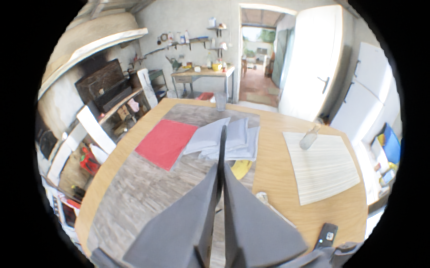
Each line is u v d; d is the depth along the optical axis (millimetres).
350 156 216
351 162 197
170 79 2333
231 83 2001
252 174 250
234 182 56
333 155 244
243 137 225
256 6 839
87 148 961
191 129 374
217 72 1380
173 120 421
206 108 471
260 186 226
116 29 633
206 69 1570
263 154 291
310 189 190
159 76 2343
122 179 228
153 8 970
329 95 1309
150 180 239
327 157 245
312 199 169
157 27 1362
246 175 249
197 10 1057
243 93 2718
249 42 6972
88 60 670
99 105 1140
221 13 1055
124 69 1646
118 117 1858
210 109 463
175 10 1061
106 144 1191
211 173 67
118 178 228
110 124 1664
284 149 296
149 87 1930
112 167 254
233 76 1869
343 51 598
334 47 390
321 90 783
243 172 228
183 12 1099
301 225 133
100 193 172
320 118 1447
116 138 1700
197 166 274
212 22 1104
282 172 244
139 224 147
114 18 476
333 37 332
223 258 109
